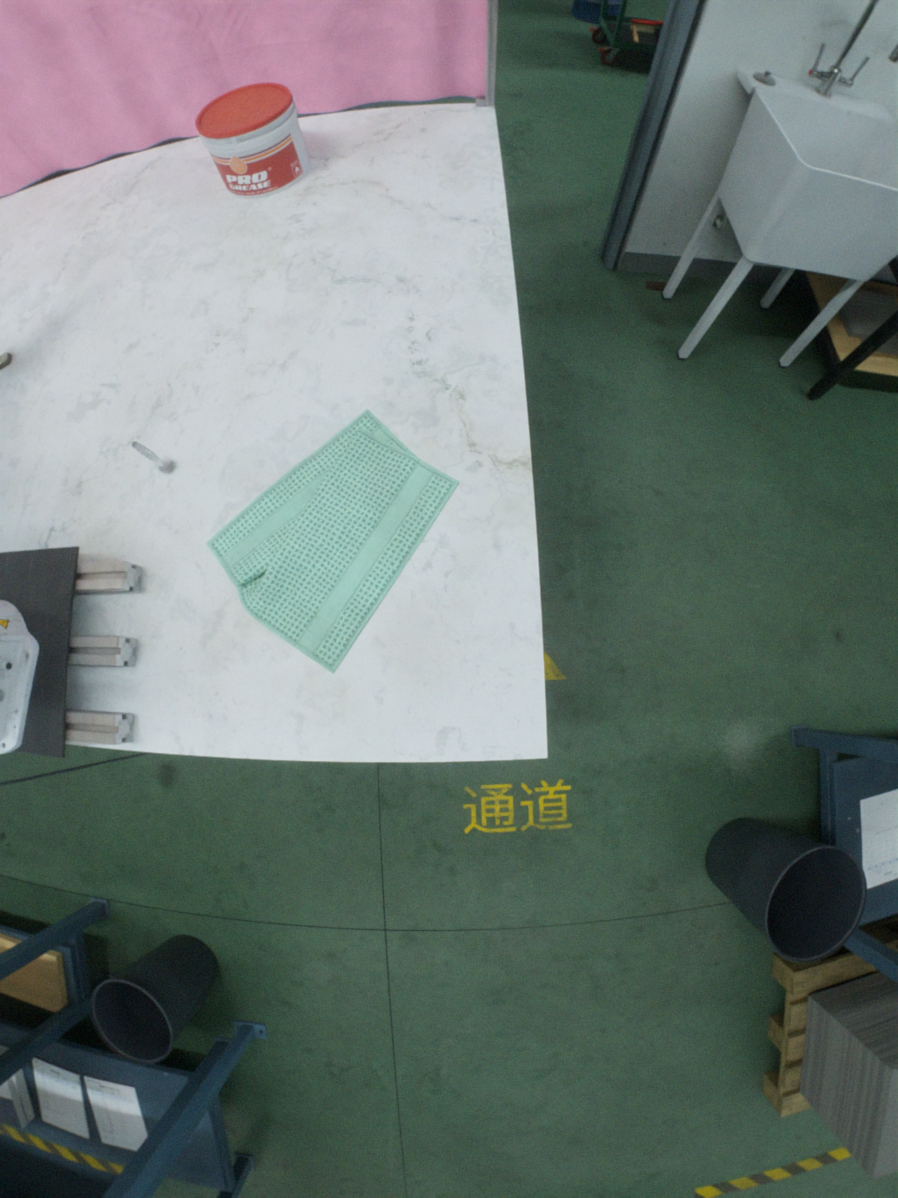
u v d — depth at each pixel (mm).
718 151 1170
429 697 569
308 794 1377
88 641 546
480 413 640
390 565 598
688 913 1283
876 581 1476
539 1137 1127
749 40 817
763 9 731
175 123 765
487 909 1303
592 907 1297
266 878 1324
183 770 1391
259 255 711
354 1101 1164
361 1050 1206
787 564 1493
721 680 1424
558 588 1489
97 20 513
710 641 1449
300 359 663
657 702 1416
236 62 669
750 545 1507
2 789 1369
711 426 1594
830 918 984
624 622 1465
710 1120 1116
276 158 679
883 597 1464
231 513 618
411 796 1374
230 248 717
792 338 1676
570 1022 1220
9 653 510
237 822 1359
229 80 701
